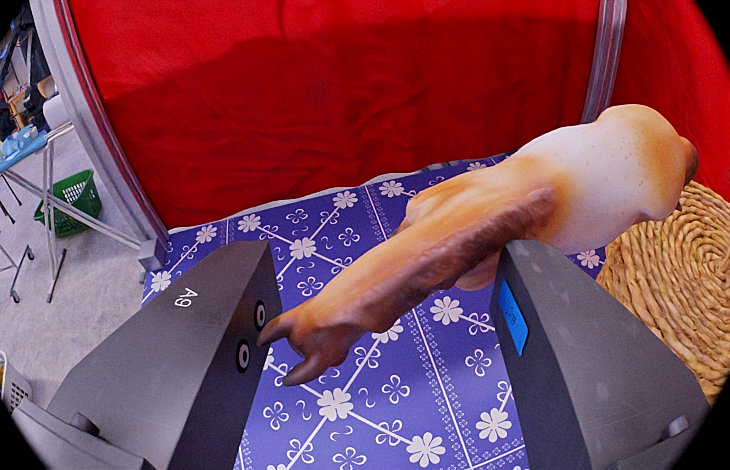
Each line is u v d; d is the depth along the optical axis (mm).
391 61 493
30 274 1685
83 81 346
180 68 423
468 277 121
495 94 562
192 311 74
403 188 616
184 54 412
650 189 97
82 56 338
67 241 1871
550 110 612
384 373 399
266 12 403
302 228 574
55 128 948
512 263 87
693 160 109
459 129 606
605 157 104
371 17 443
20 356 1231
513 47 508
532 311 72
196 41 405
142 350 62
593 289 73
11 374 953
